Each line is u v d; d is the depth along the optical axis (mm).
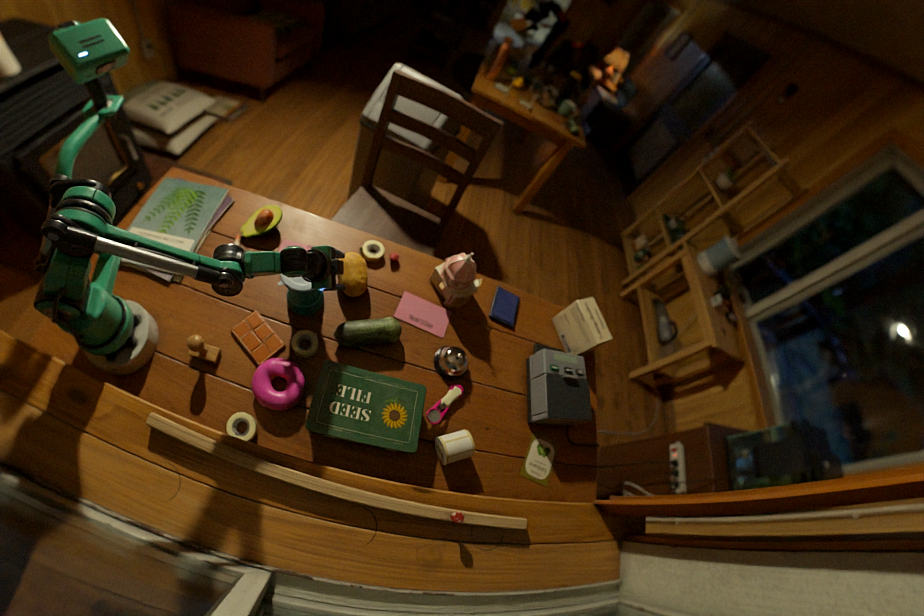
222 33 1310
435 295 795
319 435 543
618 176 3521
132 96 1119
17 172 521
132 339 408
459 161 2318
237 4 1426
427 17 2766
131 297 473
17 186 547
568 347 874
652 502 489
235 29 1301
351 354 643
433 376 697
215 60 1454
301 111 1917
